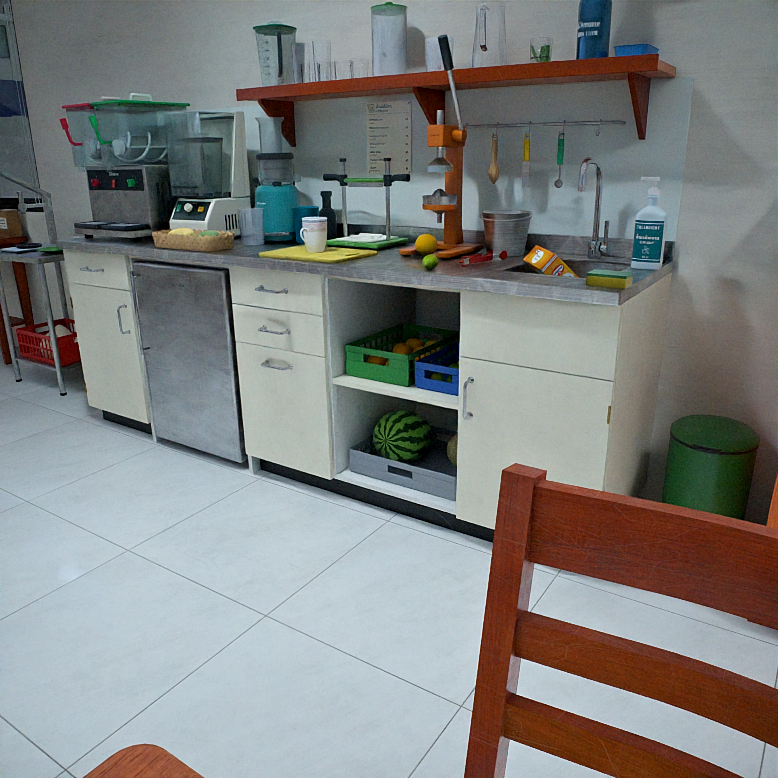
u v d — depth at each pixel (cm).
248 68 280.0
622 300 166.3
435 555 210.5
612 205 215.4
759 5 179.0
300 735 144.9
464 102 232.7
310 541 219.0
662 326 212.7
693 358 215.1
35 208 399.2
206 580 199.2
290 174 282.2
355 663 165.8
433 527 226.3
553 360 180.5
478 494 206.4
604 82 206.1
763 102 185.0
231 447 265.8
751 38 182.2
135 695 156.1
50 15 340.1
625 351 177.6
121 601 189.9
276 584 197.1
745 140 190.1
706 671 56.9
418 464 246.2
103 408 309.4
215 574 202.1
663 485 232.5
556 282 176.2
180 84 303.7
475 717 67.3
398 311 256.8
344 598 190.5
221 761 138.6
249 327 241.0
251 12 271.2
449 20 227.5
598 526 59.5
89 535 223.6
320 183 276.1
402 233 259.7
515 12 214.9
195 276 249.3
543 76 193.3
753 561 53.6
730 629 174.9
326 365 226.9
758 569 53.5
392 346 252.9
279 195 258.3
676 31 191.7
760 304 200.0
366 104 253.4
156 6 298.5
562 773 134.7
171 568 205.2
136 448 290.9
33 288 421.4
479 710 67.0
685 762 58.7
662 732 143.9
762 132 187.2
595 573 61.0
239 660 167.1
